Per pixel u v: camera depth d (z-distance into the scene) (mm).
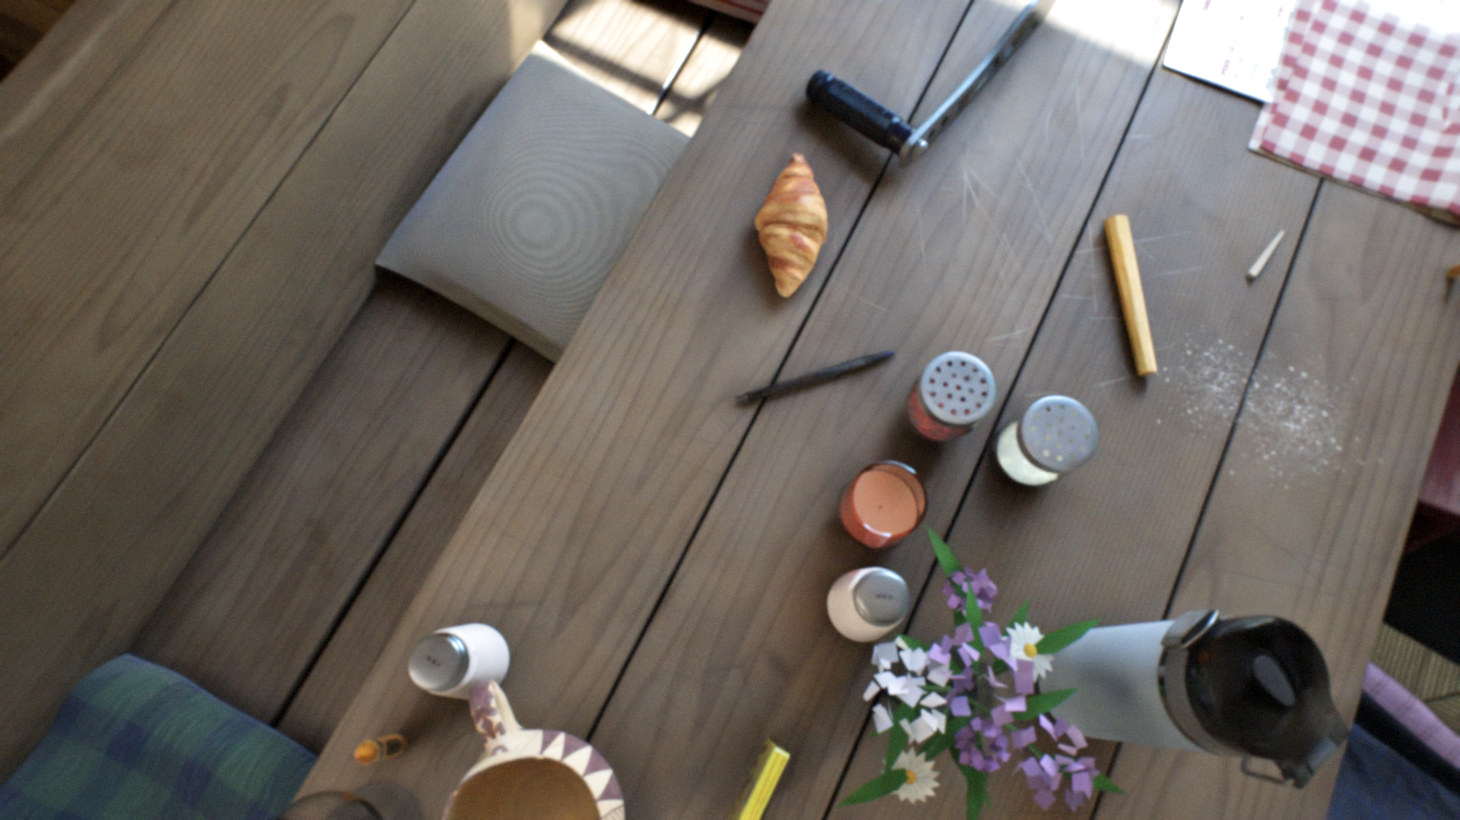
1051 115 898
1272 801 725
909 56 914
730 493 785
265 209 947
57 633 921
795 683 743
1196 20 929
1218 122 900
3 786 943
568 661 744
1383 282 854
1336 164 886
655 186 1113
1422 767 991
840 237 857
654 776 721
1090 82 910
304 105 938
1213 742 521
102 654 982
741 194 867
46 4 1785
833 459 796
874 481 758
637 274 842
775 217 821
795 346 825
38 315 778
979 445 802
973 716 586
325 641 1036
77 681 967
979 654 567
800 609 759
